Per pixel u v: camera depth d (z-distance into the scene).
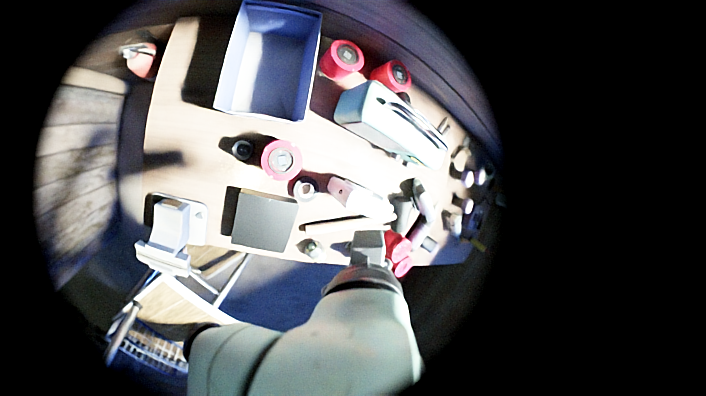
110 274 1.638
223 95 0.286
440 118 0.382
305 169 0.425
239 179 0.427
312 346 0.064
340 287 0.121
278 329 1.957
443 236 0.533
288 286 1.676
